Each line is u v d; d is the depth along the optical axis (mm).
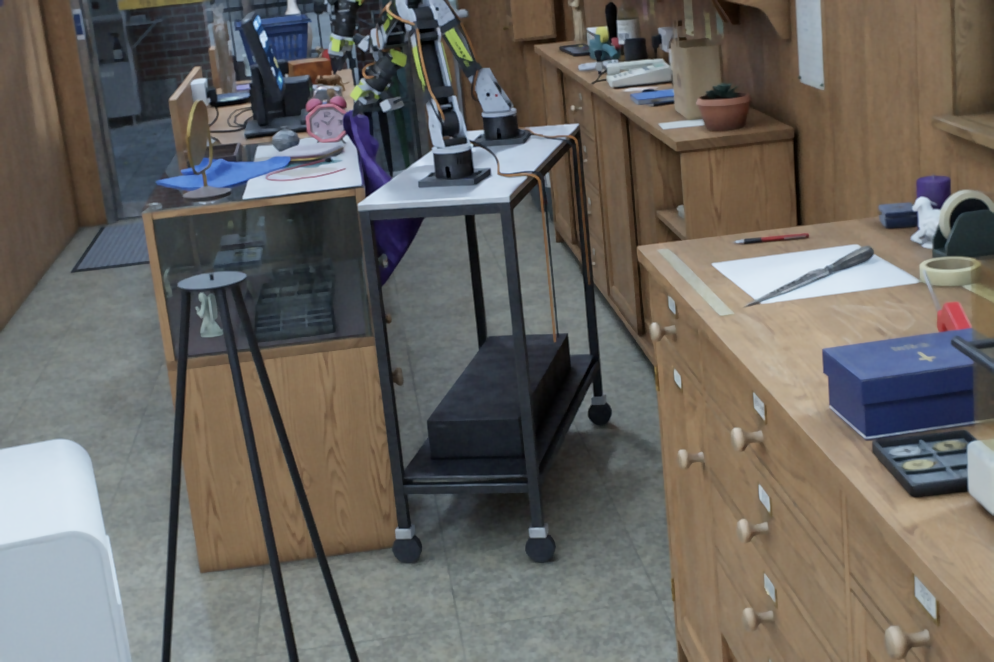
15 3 7745
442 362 5524
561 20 8375
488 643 3438
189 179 4062
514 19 8193
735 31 4715
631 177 5158
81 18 8458
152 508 4435
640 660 3295
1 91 7187
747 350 2316
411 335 5903
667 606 3523
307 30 6415
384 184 4137
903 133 3385
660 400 3074
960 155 3081
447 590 3720
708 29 5053
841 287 2596
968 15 3023
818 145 4016
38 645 1926
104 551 1923
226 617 3699
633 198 5170
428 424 3922
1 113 7130
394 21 3911
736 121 4228
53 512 1968
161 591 3880
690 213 4212
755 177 4205
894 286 2571
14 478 2106
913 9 3235
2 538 1900
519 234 7411
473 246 4648
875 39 3488
